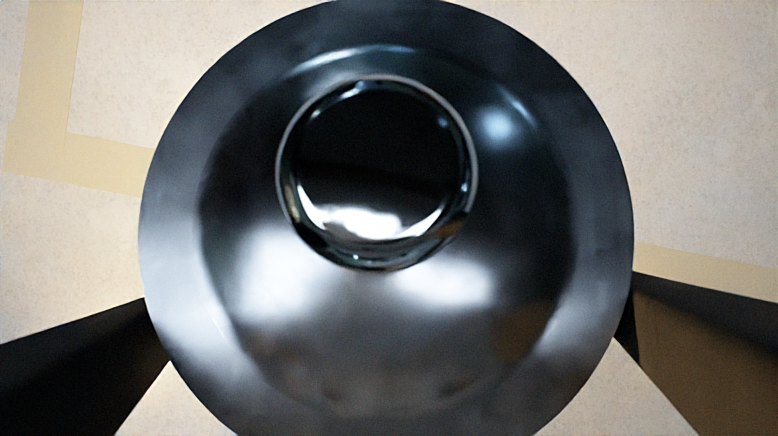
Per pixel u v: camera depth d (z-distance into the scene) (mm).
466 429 95
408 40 106
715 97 377
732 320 76
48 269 396
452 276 95
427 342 94
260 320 96
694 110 378
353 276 95
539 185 99
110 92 382
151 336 100
